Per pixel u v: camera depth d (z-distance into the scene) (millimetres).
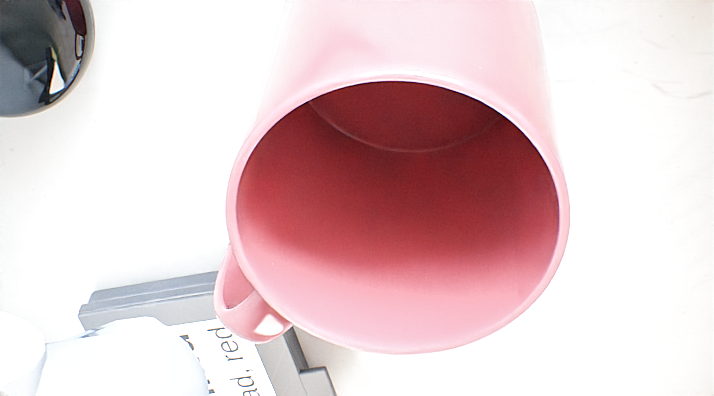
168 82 340
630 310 379
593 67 326
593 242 364
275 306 261
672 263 366
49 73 318
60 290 394
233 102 343
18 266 389
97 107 347
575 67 327
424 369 402
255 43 330
